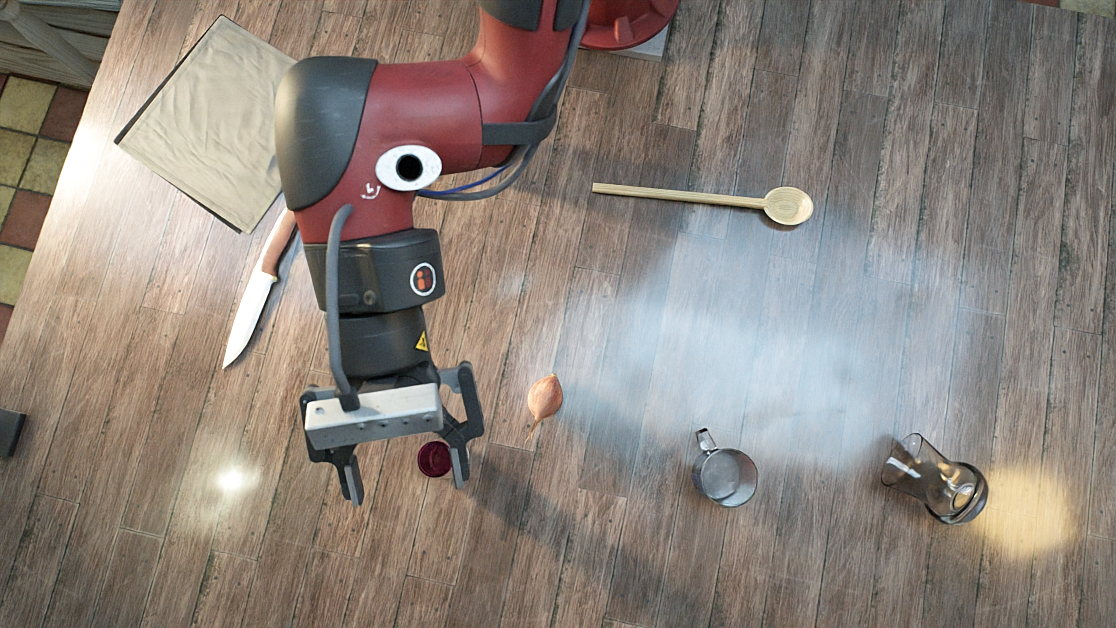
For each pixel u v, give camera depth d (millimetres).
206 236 958
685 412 896
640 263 933
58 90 1874
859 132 958
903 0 992
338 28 1010
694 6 1000
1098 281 911
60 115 1860
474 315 927
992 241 925
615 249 938
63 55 1393
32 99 1871
